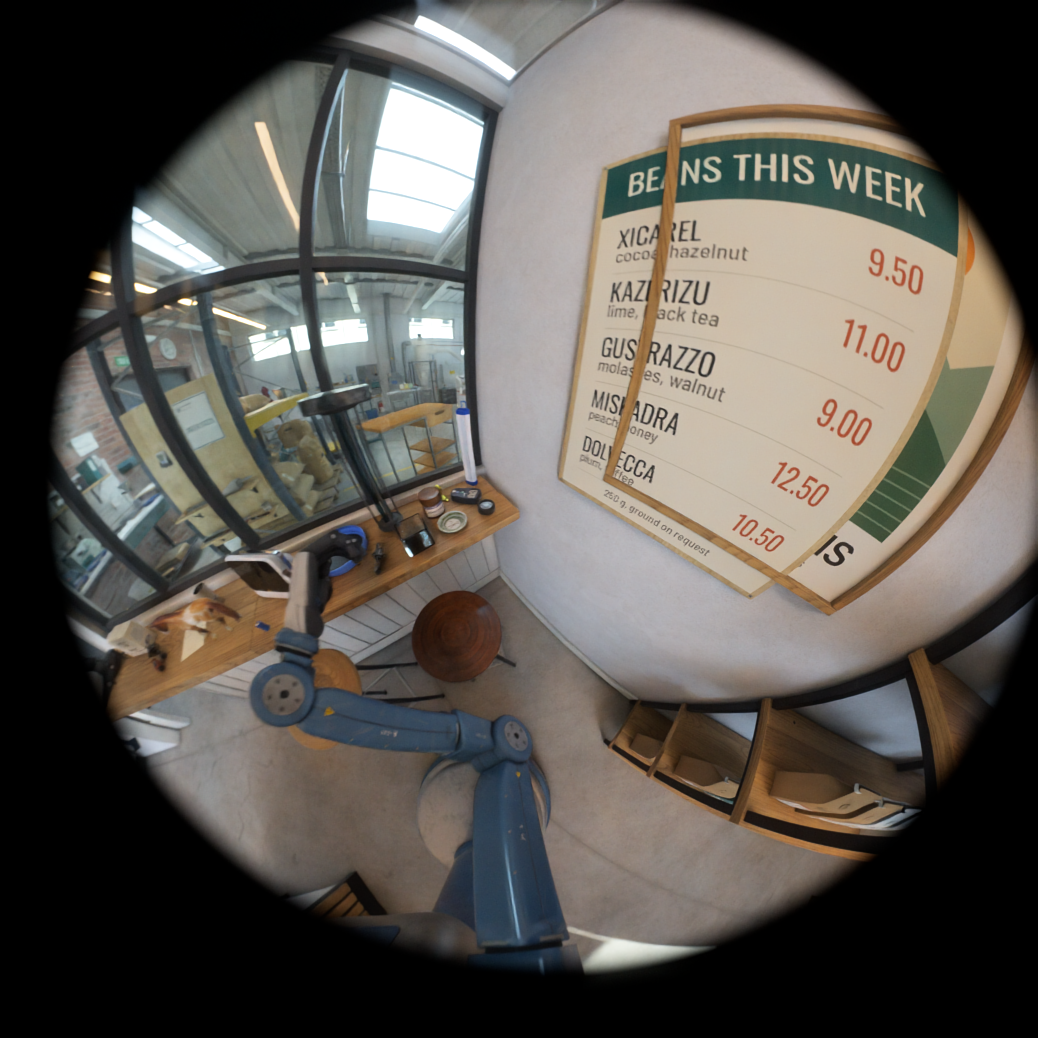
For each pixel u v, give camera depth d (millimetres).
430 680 690
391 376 4261
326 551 223
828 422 94
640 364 234
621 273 187
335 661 282
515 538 858
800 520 139
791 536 150
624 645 552
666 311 178
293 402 1122
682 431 232
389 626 743
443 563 881
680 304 163
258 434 1098
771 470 158
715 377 175
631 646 523
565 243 219
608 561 461
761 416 151
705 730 283
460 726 179
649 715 548
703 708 316
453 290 3540
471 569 1103
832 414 88
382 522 465
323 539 198
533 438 501
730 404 174
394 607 730
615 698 713
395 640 809
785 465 144
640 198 105
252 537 219
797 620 149
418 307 4035
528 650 949
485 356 523
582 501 454
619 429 300
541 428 465
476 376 603
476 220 283
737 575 219
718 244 94
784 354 107
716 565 245
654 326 197
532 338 372
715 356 164
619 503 358
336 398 227
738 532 208
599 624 618
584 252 210
